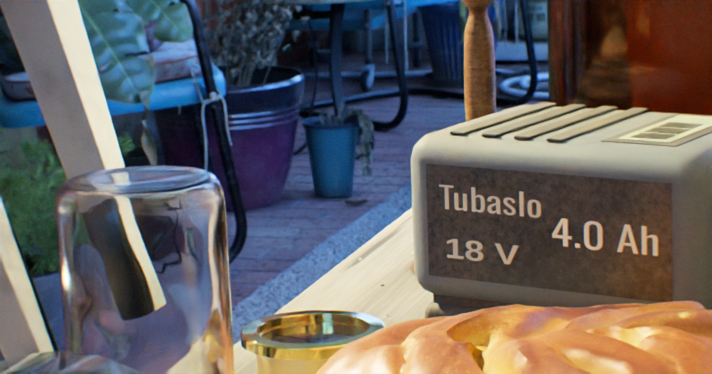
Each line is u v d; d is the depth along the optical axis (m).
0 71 4.308
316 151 4.955
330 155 4.952
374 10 7.077
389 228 0.878
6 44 4.206
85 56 0.493
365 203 4.910
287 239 4.537
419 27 7.828
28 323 0.458
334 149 4.948
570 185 0.624
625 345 0.492
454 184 0.648
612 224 0.618
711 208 0.608
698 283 0.609
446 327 0.528
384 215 4.724
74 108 0.491
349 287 0.775
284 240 4.528
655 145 0.619
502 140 0.643
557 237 0.630
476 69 0.778
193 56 4.198
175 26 3.976
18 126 4.105
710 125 0.648
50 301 3.410
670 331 0.501
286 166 4.901
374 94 6.560
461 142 0.648
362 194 5.022
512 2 7.696
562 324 0.541
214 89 4.122
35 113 4.099
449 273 0.655
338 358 0.531
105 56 3.753
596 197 0.620
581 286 0.628
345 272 0.799
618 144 0.623
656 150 0.614
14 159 4.890
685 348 0.487
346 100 6.481
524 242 0.637
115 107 4.126
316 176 4.981
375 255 0.827
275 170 4.861
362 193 5.034
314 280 4.103
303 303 0.753
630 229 0.615
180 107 4.695
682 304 0.559
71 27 0.491
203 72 4.114
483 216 0.644
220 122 4.136
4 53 4.222
